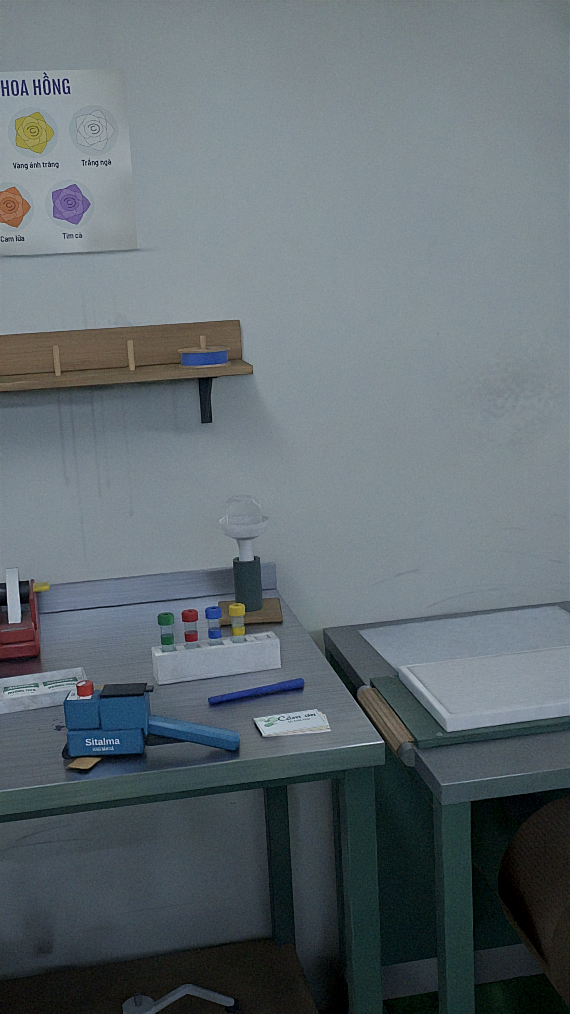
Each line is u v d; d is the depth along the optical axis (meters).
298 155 2.123
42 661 1.924
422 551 2.312
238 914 2.389
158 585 2.212
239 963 2.297
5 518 2.150
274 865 2.313
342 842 1.622
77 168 2.052
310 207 2.145
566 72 2.184
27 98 2.016
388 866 2.358
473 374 2.262
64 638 2.033
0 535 2.155
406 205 2.176
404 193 2.171
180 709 1.693
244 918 2.393
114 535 2.194
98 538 2.189
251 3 2.058
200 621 2.086
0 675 1.870
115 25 2.024
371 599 2.312
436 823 1.638
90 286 2.100
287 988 2.212
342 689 1.736
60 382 1.996
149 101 2.058
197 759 1.525
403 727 1.782
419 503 2.292
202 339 2.079
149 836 2.321
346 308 2.192
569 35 2.172
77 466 2.156
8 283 2.073
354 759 1.546
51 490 2.156
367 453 2.254
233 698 1.714
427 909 2.393
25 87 2.012
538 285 2.253
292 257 2.156
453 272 2.217
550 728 1.747
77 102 2.032
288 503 2.244
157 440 2.174
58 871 2.300
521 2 2.144
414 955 2.408
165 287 2.124
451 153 2.173
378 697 1.900
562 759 1.655
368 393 2.231
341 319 2.195
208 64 2.065
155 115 2.065
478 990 2.504
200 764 1.509
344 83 2.114
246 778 1.523
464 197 2.194
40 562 2.178
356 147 2.139
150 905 2.350
